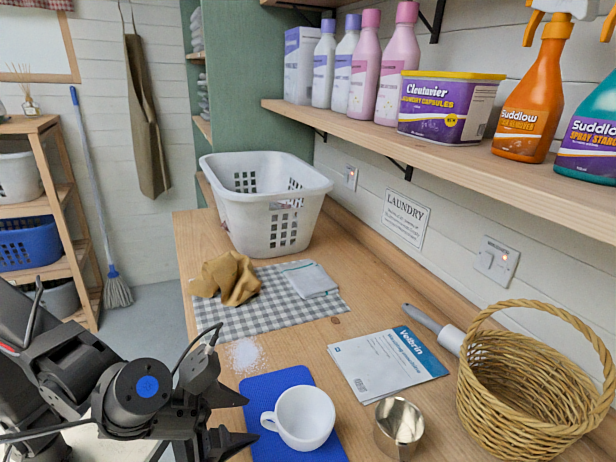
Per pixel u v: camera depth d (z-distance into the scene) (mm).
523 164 483
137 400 350
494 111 674
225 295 862
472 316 767
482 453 539
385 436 513
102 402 357
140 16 1763
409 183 941
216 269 851
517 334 609
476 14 682
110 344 1903
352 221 1225
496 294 727
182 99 2007
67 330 410
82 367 387
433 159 509
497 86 556
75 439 629
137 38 1741
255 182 1459
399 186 983
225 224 1132
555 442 470
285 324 790
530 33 477
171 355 1850
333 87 989
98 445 621
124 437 371
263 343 734
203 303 847
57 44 1728
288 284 938
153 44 1837
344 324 800
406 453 484
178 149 2119
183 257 1046
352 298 894
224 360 687
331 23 978
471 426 574
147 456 608
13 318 397
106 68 1803
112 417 355
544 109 453
